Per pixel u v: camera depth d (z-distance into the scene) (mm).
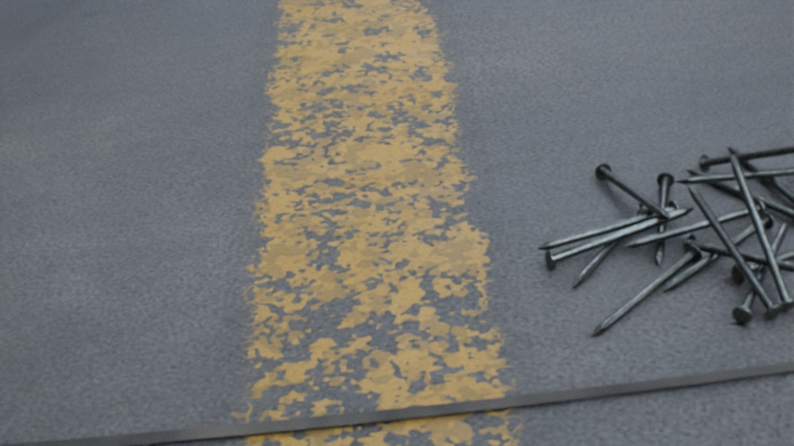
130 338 393
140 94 555
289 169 478
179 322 398
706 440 324
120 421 357
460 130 492
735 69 517
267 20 615
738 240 399
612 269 398
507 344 370
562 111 498
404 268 411
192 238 442
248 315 397
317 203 454
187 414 357
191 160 494
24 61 607
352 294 401
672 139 469
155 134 518
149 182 482
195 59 583
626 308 375
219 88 551
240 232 442
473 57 552
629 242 401
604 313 379
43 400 369
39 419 361
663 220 407
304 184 467
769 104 486
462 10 601
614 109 495
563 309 383
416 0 618
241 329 391
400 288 401
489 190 449
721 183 432
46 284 425
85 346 391
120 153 506
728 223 414
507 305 387
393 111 512
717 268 392
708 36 548
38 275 431
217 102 539
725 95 496
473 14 595
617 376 352
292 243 432
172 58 587
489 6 602
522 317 381
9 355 391
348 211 447
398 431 341
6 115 552
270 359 376
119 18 643
